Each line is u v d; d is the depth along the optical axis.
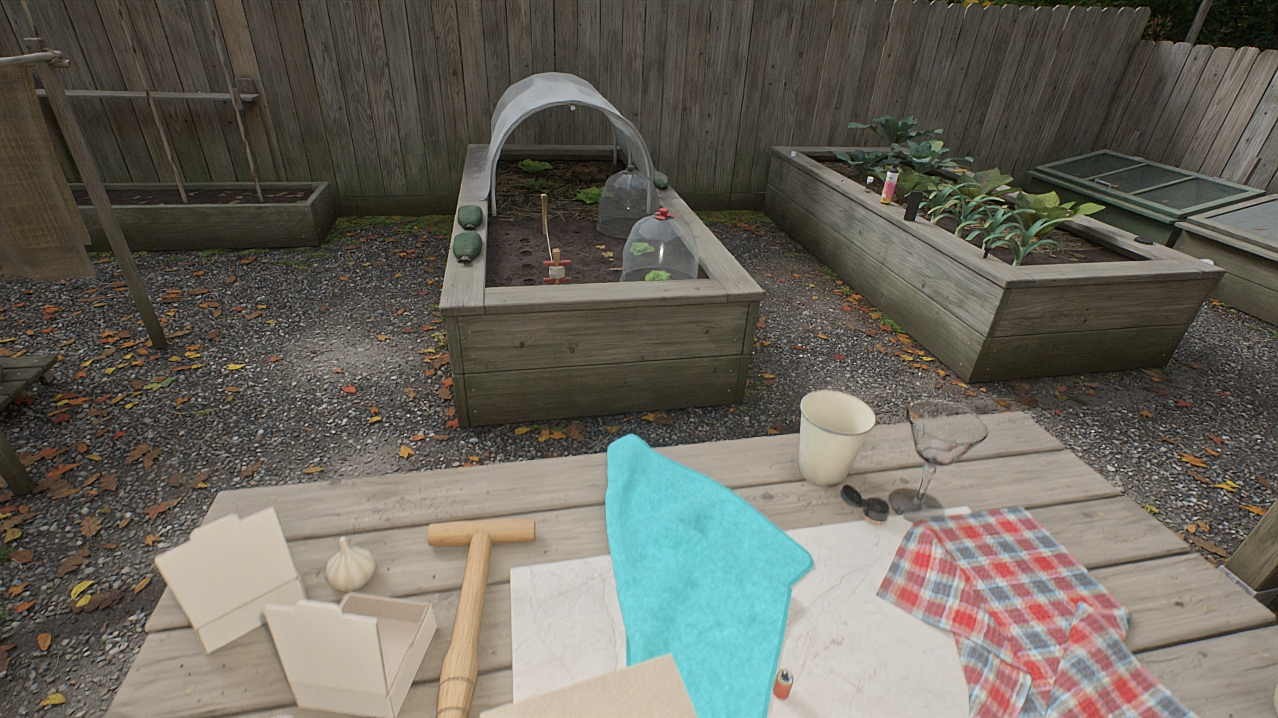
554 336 2.068
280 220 3.468
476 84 3.827
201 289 3.019
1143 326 2.684
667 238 2.835
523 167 3.690
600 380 2.200
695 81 4.099
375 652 0.489
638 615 0.612
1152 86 4.545
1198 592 0.696
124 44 3.355
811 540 0.733
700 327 2.176
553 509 0.764
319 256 3.463
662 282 2.170
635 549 0.692
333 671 0.505
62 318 2.719
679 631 0.614
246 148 3.404
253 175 3.481
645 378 2.239
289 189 3.806
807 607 0.651
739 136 4.356
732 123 4.297
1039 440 0.934
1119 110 4.800
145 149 3.627
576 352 2.119
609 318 2.078
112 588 1.542
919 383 2.612
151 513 1.759
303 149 3.806
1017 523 0.773
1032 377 2.684
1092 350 2.677
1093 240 3.124
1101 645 0.611
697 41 3.973
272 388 2.332
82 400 2.202
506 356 2.068
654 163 4.324
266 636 0.592
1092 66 4.665
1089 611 0.643
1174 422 2.453
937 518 0.768
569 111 4.026
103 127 3.528
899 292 3.039
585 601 0.643
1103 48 4.608
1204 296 2.651
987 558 0.719
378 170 3.961
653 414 2.306
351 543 0.695
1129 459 2.227
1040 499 0.818
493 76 3.824
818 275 3.606
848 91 4.357
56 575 1.569
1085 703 0.560
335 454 2.032
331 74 3.633
